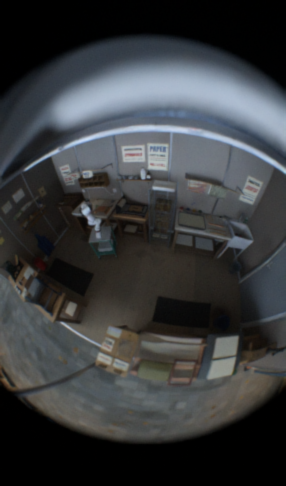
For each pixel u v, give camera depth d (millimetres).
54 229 2770
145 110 484
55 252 2709
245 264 1917
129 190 2393
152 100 81
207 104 65
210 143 1245
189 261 2464
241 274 1981
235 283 1992
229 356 638
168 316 1746
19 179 1286
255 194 1515
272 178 1059
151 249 2719
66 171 2245
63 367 878
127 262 2512
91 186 2340
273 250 1130
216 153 1333
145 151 1668
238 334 811
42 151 942
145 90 59
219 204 2026
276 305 743
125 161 1888
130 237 2980
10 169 672
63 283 2130
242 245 1884
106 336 915
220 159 1381
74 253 2687
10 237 1374
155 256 2591
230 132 516
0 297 1396
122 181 2254
